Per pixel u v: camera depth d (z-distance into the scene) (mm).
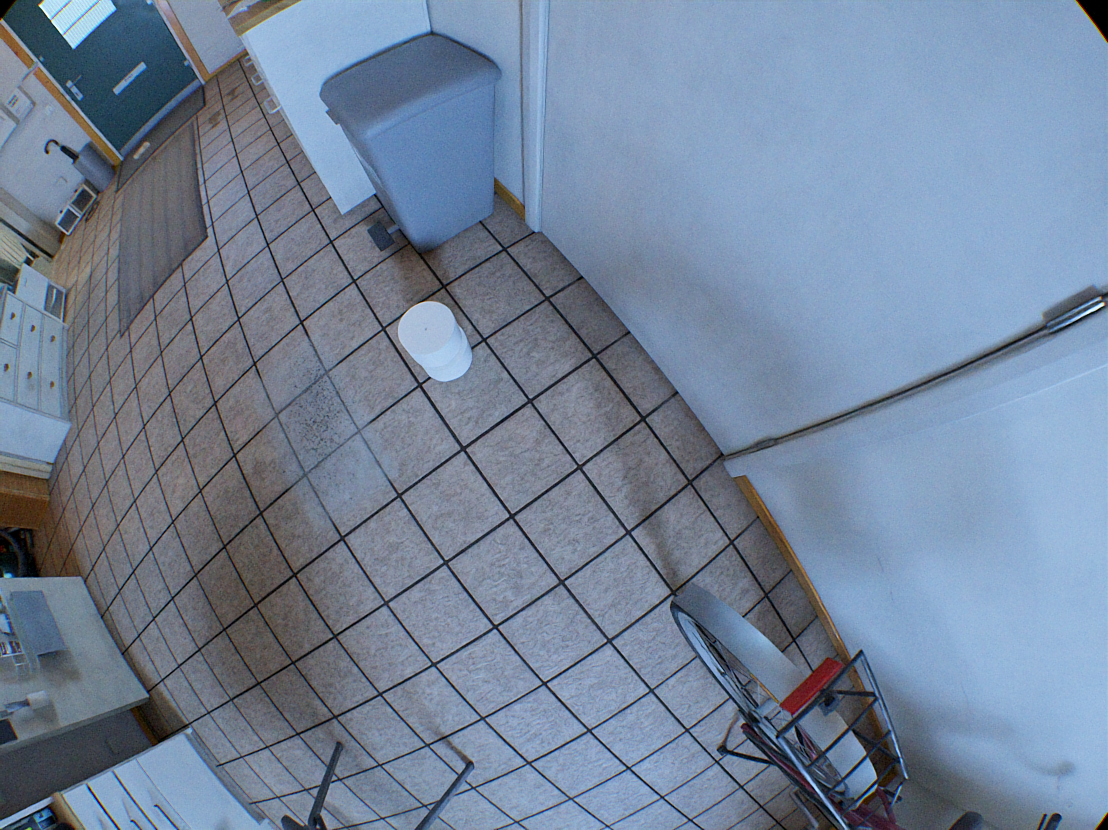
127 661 926
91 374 1148
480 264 1237
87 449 1086
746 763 979
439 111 731
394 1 596
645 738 1007
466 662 1043
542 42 565
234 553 1065
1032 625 245
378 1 570
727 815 931
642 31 402
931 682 579
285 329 1191
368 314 1202
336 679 1014
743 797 947
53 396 979
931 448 439
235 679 982
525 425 1157
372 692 1013
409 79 673
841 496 729
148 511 1066
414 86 667
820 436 689
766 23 253
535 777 976
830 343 557
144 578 1016
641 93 521
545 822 936
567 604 1080
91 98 709
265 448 1126
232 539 1073
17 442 723
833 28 191
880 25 141
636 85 514
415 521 1108
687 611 650
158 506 1072
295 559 1074
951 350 336
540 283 1228
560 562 1099
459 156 920
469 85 692
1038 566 241
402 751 978
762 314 671
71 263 1281
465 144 889
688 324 912
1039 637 222
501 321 1205
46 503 995
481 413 1160
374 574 1078
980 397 303
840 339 531
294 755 941
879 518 634
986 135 129
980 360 293
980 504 362
